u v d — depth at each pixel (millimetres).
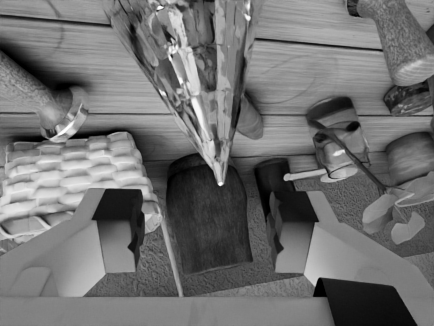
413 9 340
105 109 399
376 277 71
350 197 833
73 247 82
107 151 412
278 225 93
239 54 237
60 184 384
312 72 408
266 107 463
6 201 372
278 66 385
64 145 411
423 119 599
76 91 332
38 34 285
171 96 234
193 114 227
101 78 349
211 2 225
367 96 486
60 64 321
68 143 413
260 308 55
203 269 487
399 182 639
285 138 565
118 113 416
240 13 238
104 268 95
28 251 74
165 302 56
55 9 266
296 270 97
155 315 53
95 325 51
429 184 383
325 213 92
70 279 83
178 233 529
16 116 380
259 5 264
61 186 382
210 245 495
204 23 224
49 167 389
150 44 234
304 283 710
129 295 602
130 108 407
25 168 384
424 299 58
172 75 229
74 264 83
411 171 623
